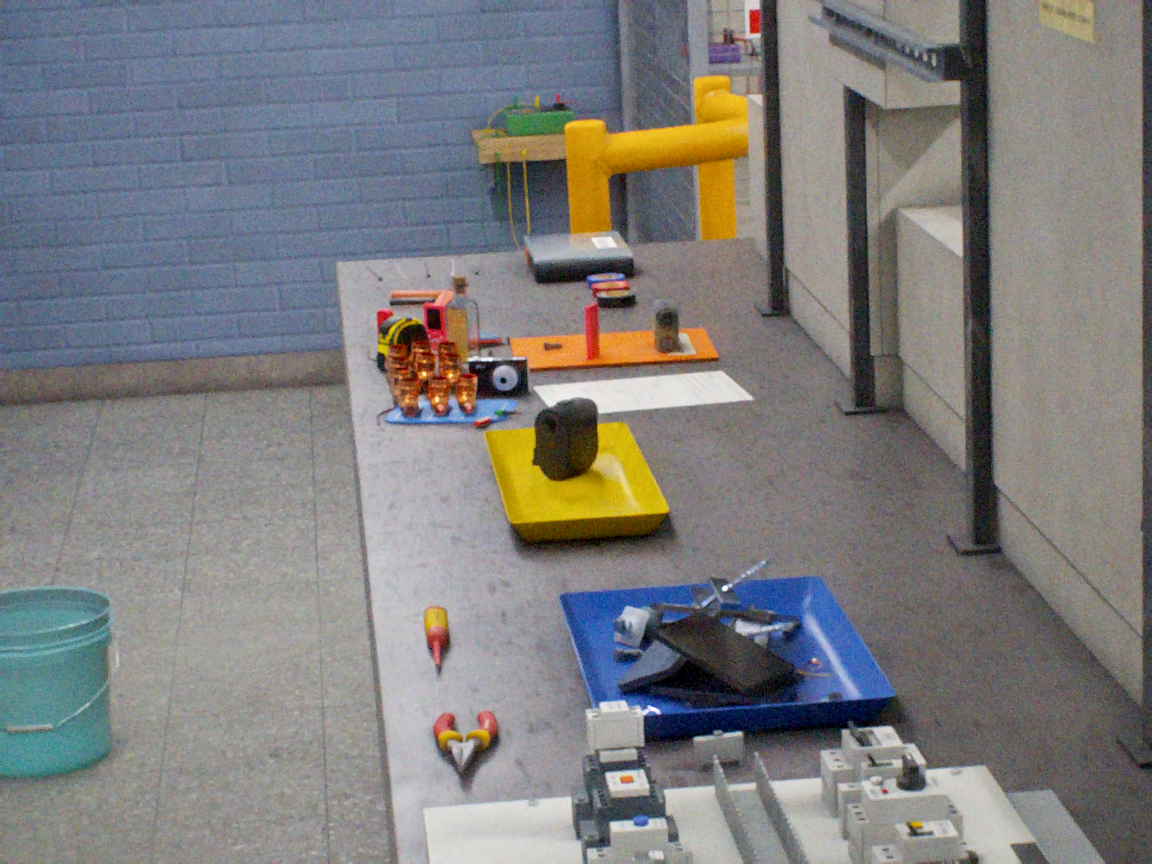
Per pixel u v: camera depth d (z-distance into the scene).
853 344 4.271
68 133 8.445
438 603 3.433
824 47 4.482
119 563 6.859
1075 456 3.131
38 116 8.426
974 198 3.456
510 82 8.532
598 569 3.542
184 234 8.541
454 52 8.497
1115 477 2.977
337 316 8.638
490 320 5.080
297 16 8.432
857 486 3.871
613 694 3.071
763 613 3.156
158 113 8.456
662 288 5.299
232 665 6.059
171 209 8.521
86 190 8.486
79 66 8.405
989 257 3.472
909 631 3.247
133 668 6.069
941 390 3.986
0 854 5.073
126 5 8.379
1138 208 2.830
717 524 3.718
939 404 4.034
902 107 3.781
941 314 3.954
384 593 3.483
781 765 2.848
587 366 4.670
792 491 3.860
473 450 4.161
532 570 3.551
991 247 3.462
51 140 8.445
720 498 3.842
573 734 2.963
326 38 8.454
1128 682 3.001
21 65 8.389
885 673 3.108
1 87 8.398
